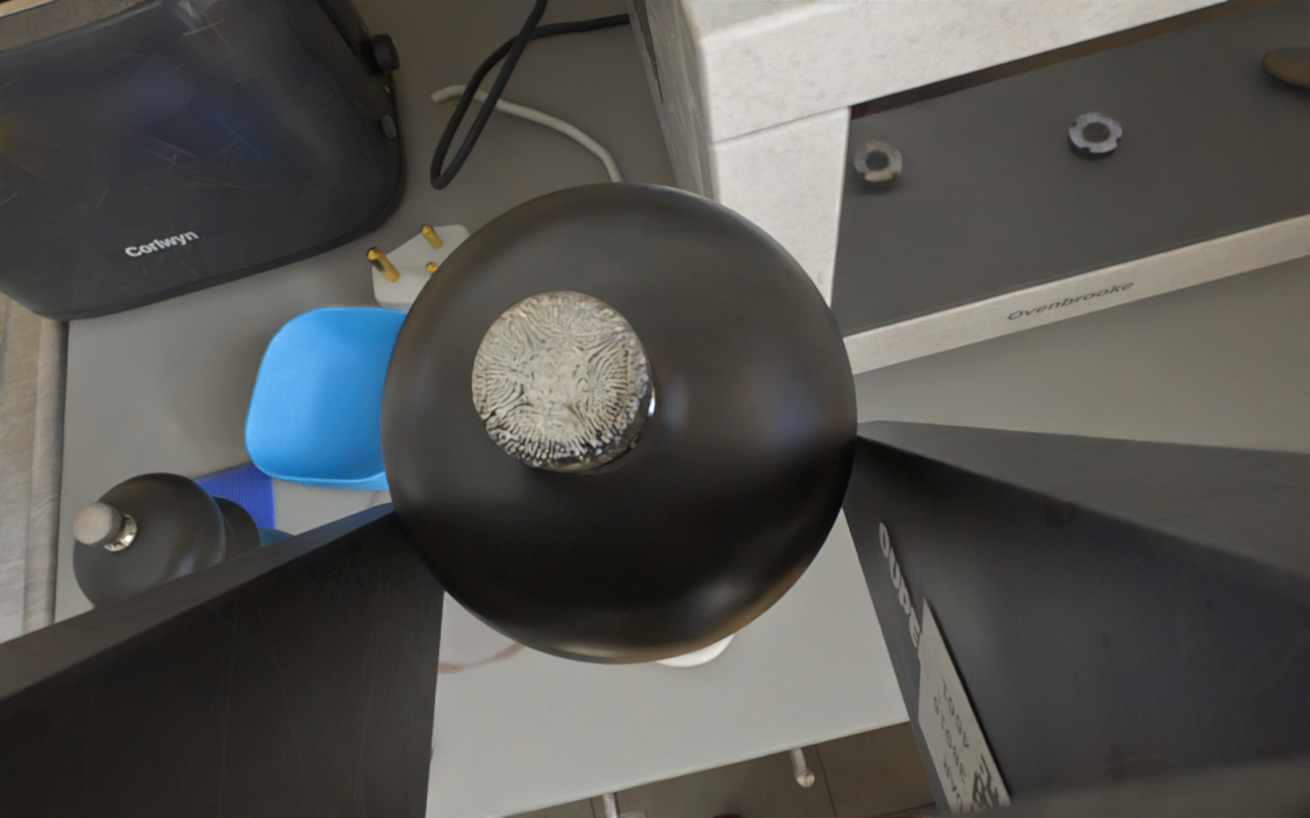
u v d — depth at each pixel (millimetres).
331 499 494
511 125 572
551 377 72
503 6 612
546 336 73
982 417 456
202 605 61
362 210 532
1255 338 449
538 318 73
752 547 90
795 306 93
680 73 297
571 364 72
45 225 474
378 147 521
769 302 92
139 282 532
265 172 477
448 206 556
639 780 417
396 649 97
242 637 66
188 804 56
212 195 481
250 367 534
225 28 405
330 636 81
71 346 561
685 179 425
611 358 72
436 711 442
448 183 533
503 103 567
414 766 97
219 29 404
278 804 67
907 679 94
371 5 633
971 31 247
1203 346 452
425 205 559
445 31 612
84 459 528
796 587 438
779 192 297
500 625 96
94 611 67
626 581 89
